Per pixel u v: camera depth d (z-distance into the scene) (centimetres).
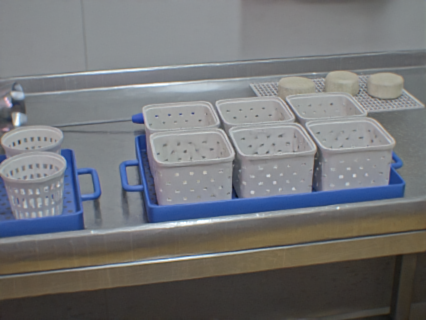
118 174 123.2
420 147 131.6
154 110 125.7
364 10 169.9
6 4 155.0
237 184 113.4
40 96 156.5
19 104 140.3
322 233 105.2
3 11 155.4
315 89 157.3
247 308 197.4
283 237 104.3
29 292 100.5
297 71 166.0
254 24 166.6
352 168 110.7
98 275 101.4
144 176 114.8
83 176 122.7
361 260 197.9
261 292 196.1
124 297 189.1
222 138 114.5
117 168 125.2
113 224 108.6
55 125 139.7
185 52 166.3
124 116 145.9
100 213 111.6
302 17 168.0
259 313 198.7
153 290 189.8
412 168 124.1
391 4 170.5
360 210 104.8
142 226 100.0
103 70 158.4
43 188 104.2
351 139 120.6
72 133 138.7
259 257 104.9
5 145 113.1
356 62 167.7
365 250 107.8
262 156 107.2
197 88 159.7
